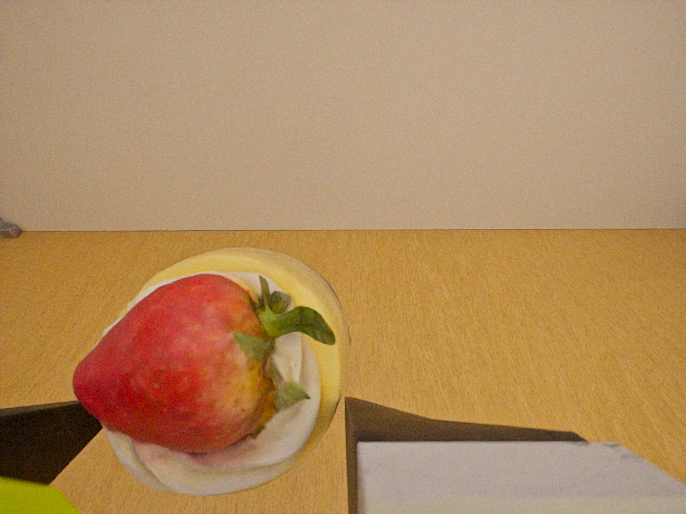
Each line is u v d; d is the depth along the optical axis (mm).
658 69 377
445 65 374
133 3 335
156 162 461
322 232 545
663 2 334
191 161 460
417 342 393
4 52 366
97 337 401
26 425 74
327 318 97
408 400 343
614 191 494
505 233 540
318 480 292
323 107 408
